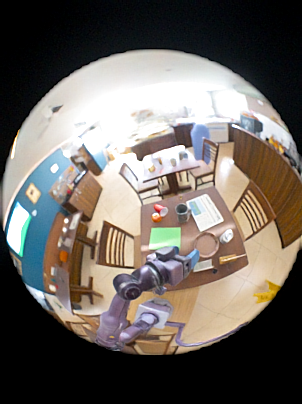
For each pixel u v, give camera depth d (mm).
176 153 1413
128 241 1599
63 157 1826
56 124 849
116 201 2390
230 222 569
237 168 1718
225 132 2201
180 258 183
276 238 525
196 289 453
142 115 3699
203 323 358
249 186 556
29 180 722
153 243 685
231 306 376
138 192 1635
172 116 3779
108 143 4627
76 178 2310
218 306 492
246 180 1441
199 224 656
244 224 1044
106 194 2790
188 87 1932
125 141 4835
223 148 2394
